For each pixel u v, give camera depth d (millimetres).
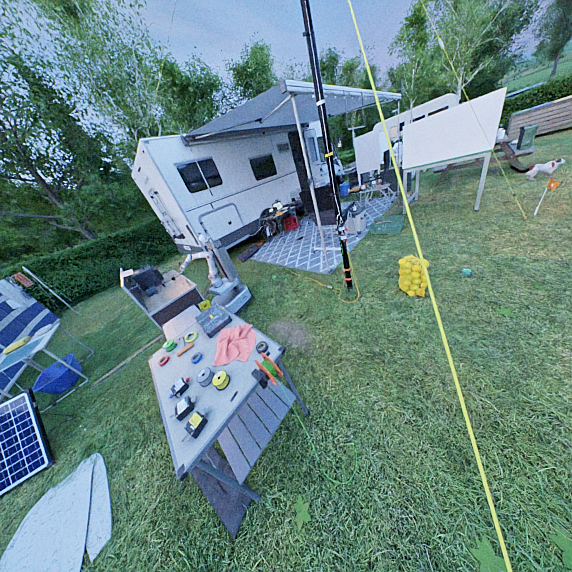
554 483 705
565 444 781
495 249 1925
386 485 830
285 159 4855
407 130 2807
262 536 818
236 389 740
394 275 2065
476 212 2709
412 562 667
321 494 869
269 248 4221
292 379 1394
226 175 3732
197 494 1003
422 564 659
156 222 6002
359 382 1234
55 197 7409
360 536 744
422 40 6169
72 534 1009
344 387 1236
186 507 973
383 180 4275
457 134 2476
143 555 864
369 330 1554
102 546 938
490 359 1119
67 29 6454
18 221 20871
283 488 924
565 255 1595
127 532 957
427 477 818
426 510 742
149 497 1046
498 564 618
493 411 923
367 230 3379
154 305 1692
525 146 3317
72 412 1790
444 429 924
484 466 795
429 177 5189
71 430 1614
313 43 1130
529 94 5423
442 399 1029
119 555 900
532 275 1526
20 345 2019
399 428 978
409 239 2634
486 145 2353
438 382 1094
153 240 6093
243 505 901
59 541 1000
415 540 699
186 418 701
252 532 835
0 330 2801
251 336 968
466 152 2504
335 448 990
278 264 3288
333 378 1303
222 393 744
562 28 38329
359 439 993
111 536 966
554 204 2274
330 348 1522
